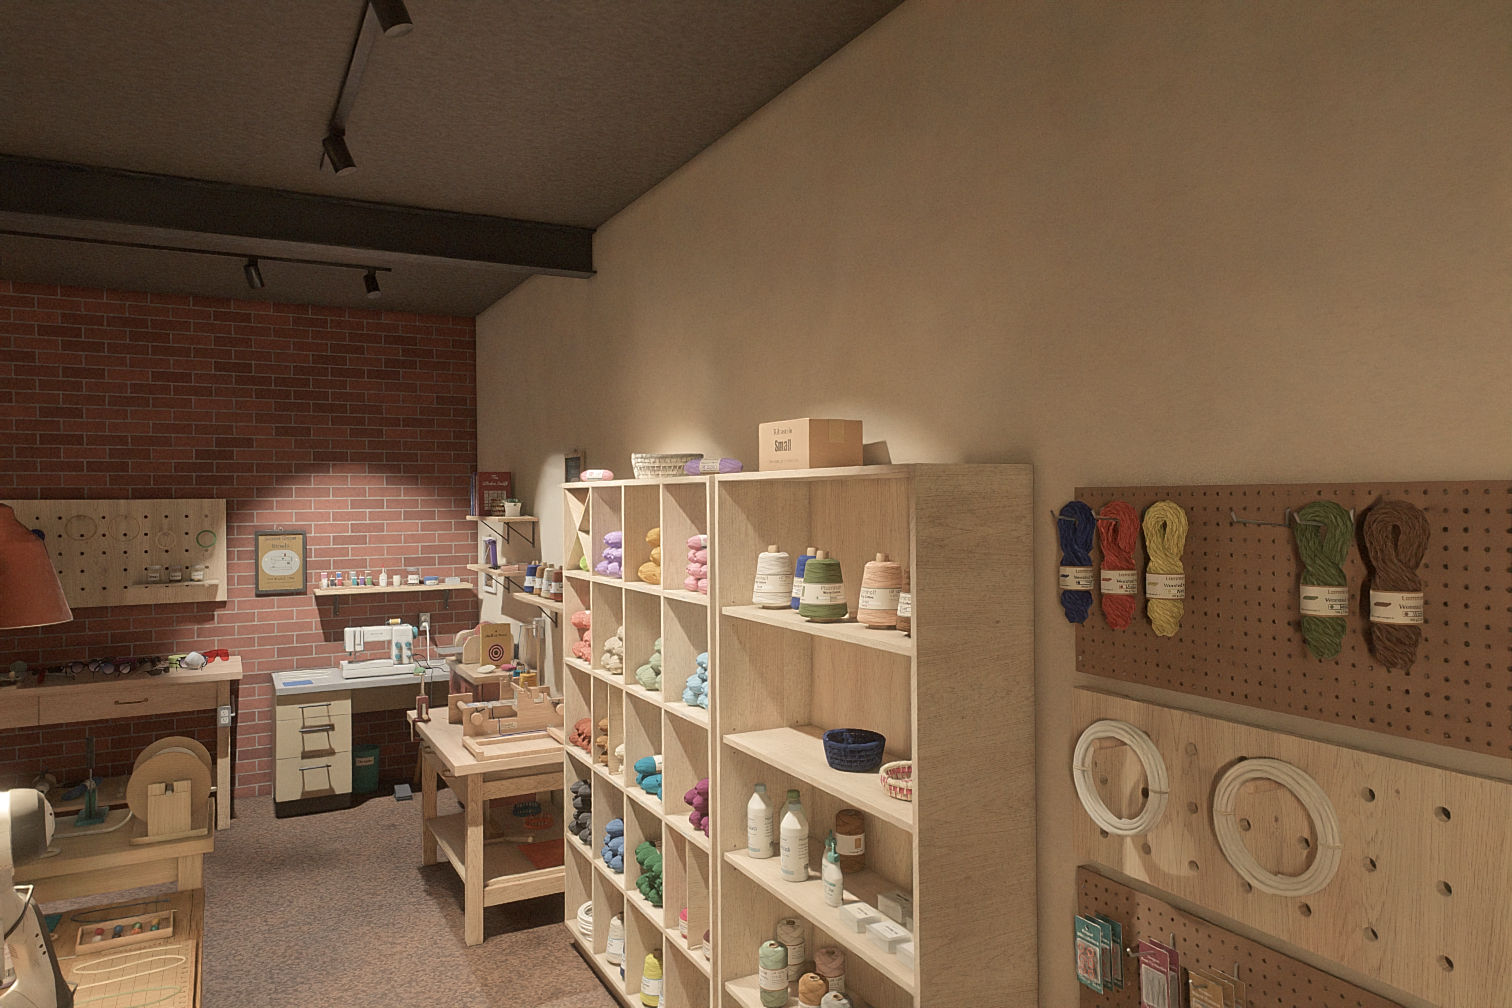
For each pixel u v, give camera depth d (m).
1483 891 1.375
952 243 2.392
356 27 2.682
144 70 2.956
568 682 4.124
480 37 2.736
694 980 3.242
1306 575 1.504
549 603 4.798
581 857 4.152
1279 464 1.662
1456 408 1.429
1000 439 2.250
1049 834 2.131
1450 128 1.436
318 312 6.434
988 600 2.103
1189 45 1.811
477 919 4.169
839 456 2.584
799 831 2.613
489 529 6.585
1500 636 1.362
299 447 6.386
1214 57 1.766
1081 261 2.035
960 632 2.070
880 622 2.312
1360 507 1.521
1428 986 1.438
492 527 6.511
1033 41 2.152
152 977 2.274
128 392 5.978
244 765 6.255
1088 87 2.018
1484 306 1.398
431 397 6.745
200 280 5.727
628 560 3.504
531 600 5.008
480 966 3.977
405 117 3.301
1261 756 1.655
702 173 3.625
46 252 5.097
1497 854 1.359
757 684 2.885
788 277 3.083
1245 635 1.692
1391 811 1.476
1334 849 1.472
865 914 2.336
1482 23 1.402
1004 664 2.122
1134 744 1.783
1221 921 1.770
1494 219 1.388
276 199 4.111
